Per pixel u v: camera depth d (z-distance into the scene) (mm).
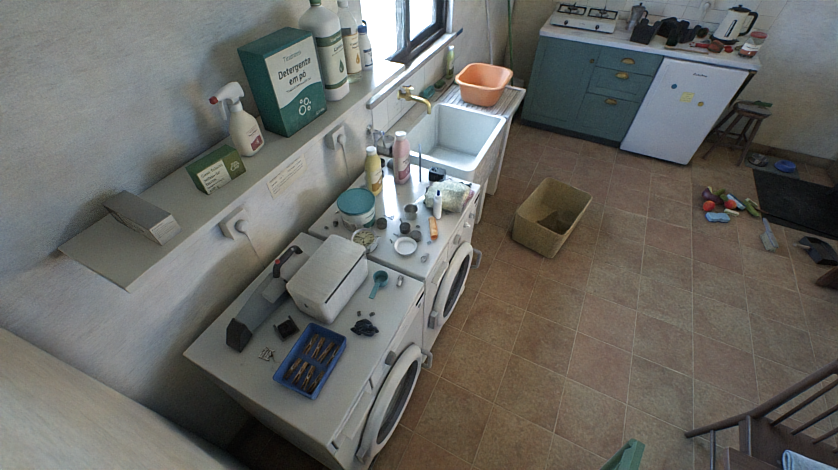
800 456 1226
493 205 2821
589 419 1773
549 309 2192
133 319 1012
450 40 2285
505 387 1881
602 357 1985
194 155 1011
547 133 3509
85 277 863
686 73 2657
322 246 1233
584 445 1697
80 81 730
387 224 1509
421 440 1717
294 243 1442
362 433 1291
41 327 815
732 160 3194
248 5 1003
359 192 1469
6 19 612
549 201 2756
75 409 488
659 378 1905
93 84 751
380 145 1888
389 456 1673
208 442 1433
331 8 1293
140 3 776
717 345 2026
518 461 1655
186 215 854
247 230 1207
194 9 879
